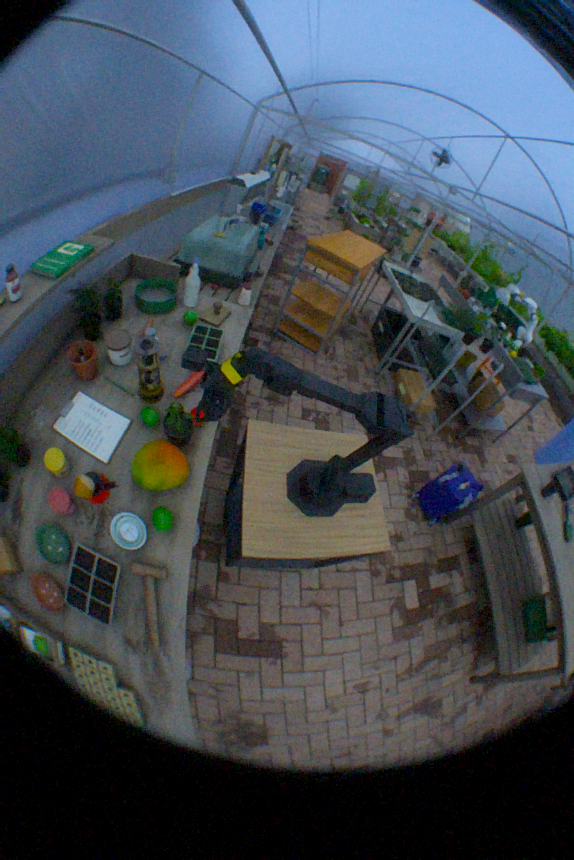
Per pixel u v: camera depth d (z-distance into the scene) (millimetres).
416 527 1570
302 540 653
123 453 563
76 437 502
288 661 649
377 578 1201
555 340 4518
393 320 3367
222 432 1626
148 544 424
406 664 705
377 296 4376
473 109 1981
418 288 3027
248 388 1993
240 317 1220
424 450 2192
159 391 725
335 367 2592
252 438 862
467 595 1170
